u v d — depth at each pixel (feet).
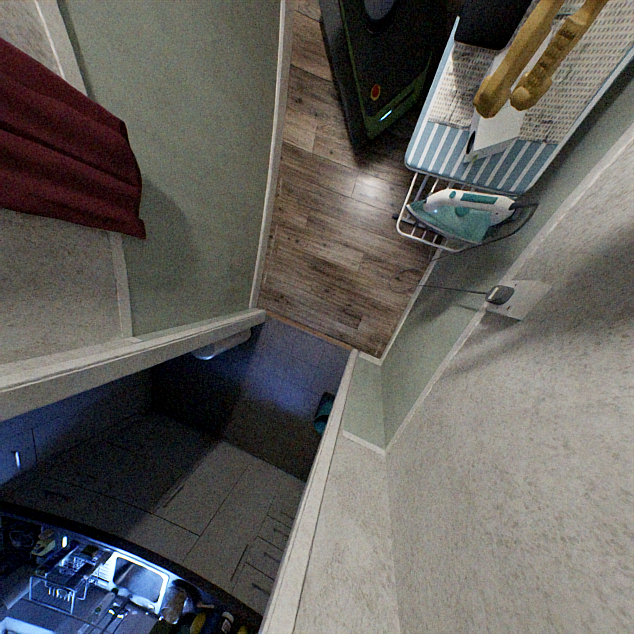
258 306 5.990
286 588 1.486
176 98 2.732
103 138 2.161
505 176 1.794
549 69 0.758
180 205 3.077
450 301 2.697
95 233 2.460
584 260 1.271
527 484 1.059
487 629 1.083
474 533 1.228
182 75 2.742
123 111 2.393
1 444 5.543
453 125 1.767
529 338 1.339
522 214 2.052
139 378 7.447
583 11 0.710
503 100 0.698
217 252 3.956
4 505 5.865
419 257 4.578
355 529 1.911
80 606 6.086
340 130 4.217
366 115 3.484
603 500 0.852
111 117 2.192
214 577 5.565
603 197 1.387
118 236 2.600
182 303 3.692
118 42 2.302
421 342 3.097
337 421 2.903
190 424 8.534
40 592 6.177
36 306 2.348
